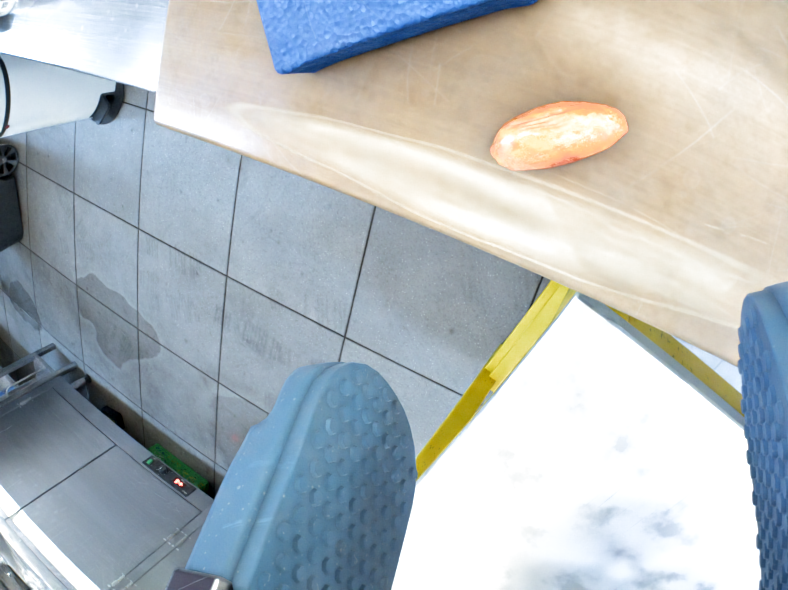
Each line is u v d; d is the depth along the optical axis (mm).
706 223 155
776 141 134
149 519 1673
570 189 175
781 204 140
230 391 1745
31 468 1683
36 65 1256
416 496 411
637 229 168
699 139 148
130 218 1700
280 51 182
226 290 1586
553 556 369
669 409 291
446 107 185
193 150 1462
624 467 318
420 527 422
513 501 368
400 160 201
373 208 1260
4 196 1968
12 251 2264
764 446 63
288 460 82
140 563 1518
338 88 202
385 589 93
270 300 1513
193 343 1752
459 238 201
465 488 385
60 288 2107
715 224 154
